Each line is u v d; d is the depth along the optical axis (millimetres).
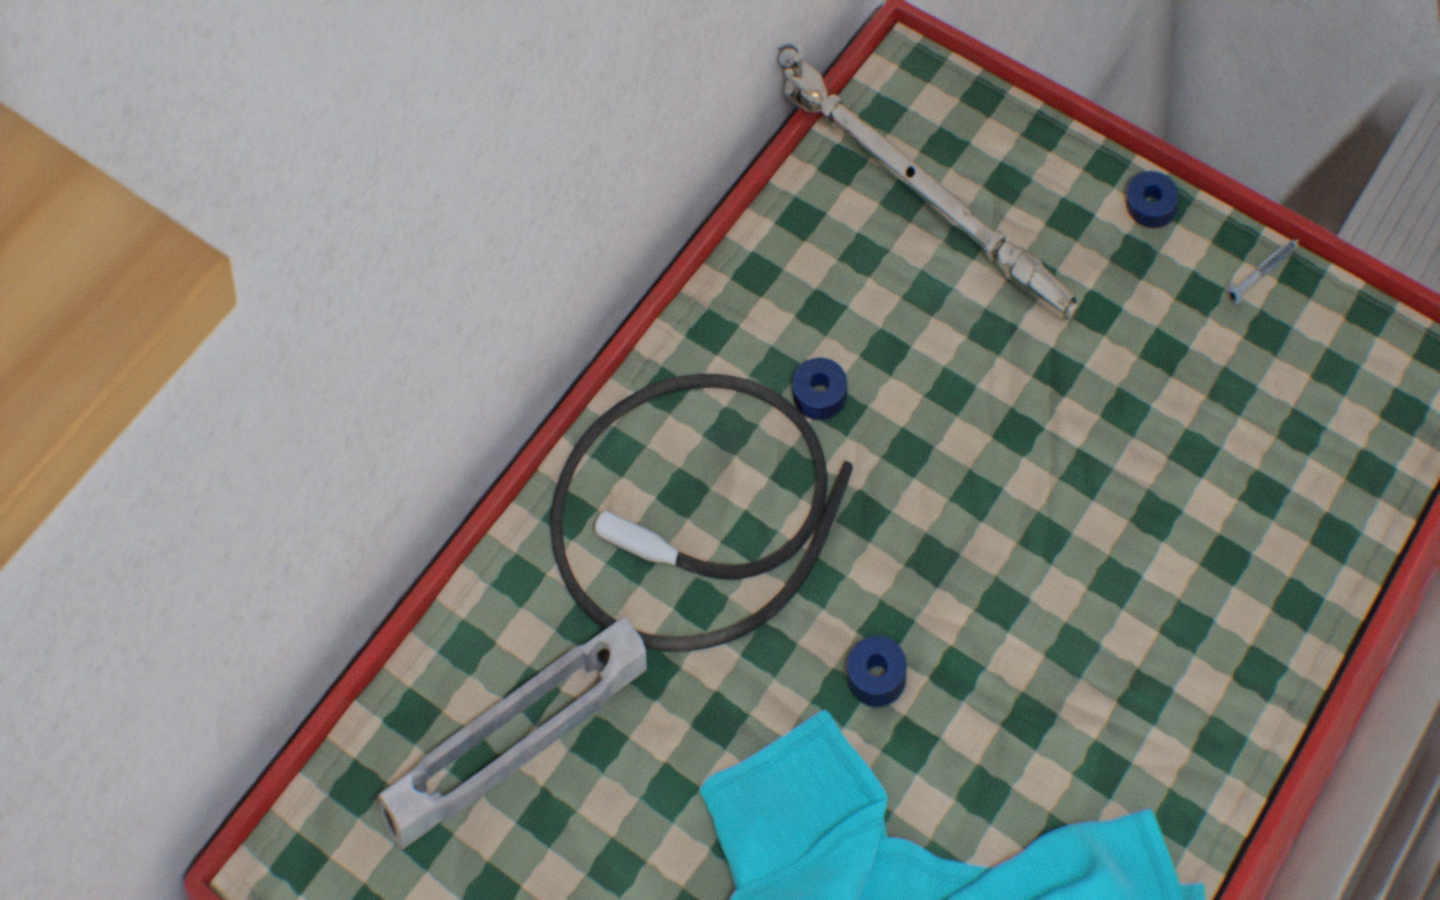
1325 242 1617
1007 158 1683
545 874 1394
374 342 1425
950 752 1426
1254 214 1643
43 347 1011
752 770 1422
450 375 1498
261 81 1275
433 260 1448
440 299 1465
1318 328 1589
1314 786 1424
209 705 1399
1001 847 1390
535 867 1397
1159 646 1460
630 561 1511
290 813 1423
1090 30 2125
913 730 1436
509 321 1532
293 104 1302
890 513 1522
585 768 1432
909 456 1546
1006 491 1528
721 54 1641
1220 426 1548
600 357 1588
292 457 1394
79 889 1350
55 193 1059
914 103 1715
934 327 1603
